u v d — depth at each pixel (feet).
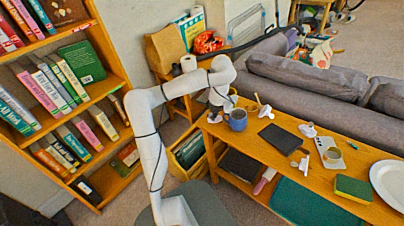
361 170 2.263
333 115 2.701
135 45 4.648
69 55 3.324
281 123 2.935
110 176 4.804
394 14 9.432
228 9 5.151
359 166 2.300
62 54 3.269
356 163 2.331
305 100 2.926
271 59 3.331
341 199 2.074
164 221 2.241
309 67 3.085
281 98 3.105
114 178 4.746
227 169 3.972
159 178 2.219
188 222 2.655
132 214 4.339
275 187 3.603
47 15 2.747
